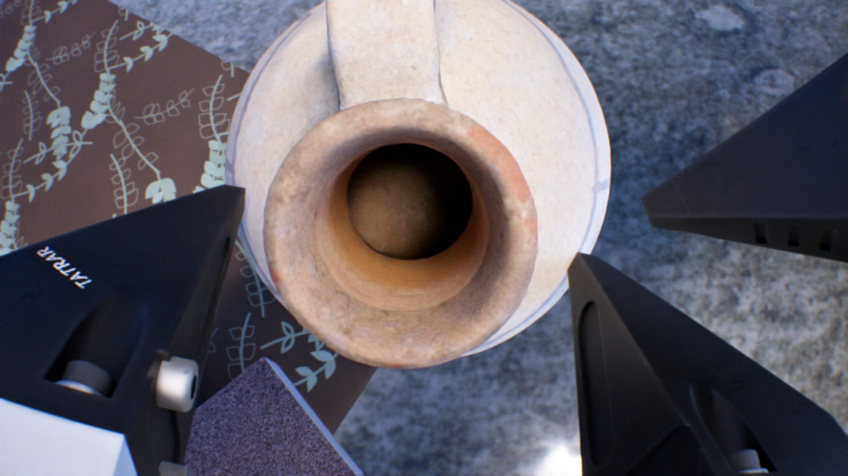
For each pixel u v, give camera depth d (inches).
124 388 2.21
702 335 3.83
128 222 3.44
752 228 3.71
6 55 15.51
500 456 11.61
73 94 14.80
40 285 2.63
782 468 2.61
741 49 14.52
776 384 3.40
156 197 13.66
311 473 10.61
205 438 10.86
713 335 3.86
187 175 13.81
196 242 3.44
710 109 13.94
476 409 11.94
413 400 12.05
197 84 14.63
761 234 3.84
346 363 12.28
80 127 14.43
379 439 11.82
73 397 2.07
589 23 14.85
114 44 15.26
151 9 15.67
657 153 13.60
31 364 2.14
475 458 11.62
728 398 3.16
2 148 14.40
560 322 12.44
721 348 3.71
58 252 2.94
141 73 14.86
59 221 13.58
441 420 11.90
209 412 11.00
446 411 11.95
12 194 13.91
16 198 13.86
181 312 2.79
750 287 12.47
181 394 2.55
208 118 14.28
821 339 11.97
